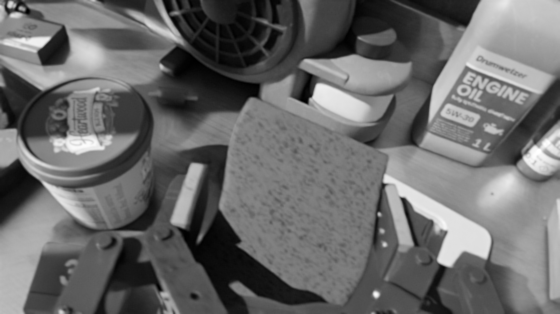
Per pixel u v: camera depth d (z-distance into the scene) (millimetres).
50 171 283
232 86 517
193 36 442
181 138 456
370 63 403
